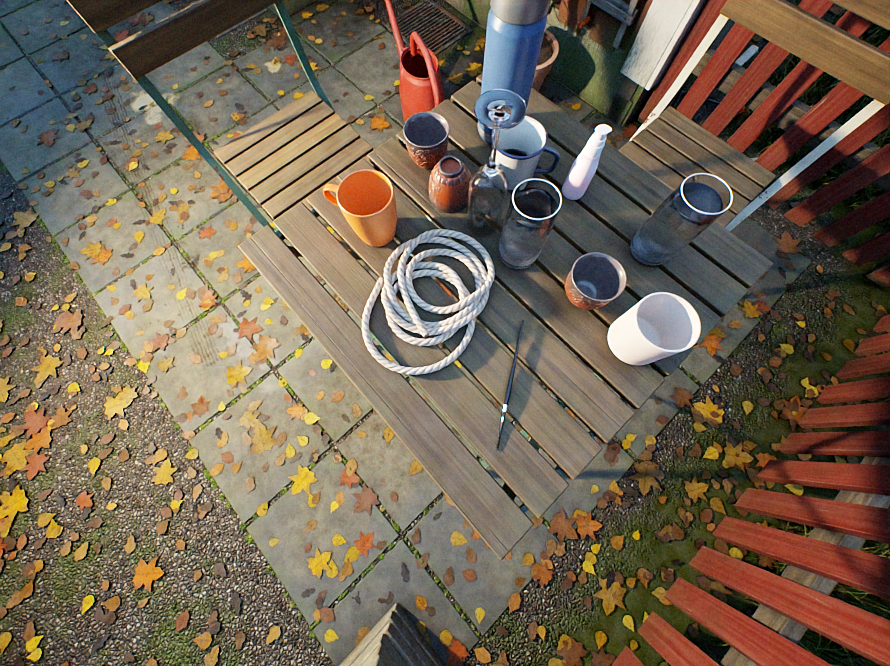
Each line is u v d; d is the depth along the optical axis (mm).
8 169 1558
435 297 558
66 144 1597
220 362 1278
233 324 1322
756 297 1327
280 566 1078
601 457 1161
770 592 781
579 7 1405
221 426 1208
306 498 1135
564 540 1092
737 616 794
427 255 566
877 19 701
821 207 1261
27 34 1819
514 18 452
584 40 1477
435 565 1073
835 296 1322
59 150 1587
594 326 540
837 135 835
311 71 1038
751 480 1133
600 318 551
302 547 1093
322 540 1098
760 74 1152
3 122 1641
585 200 610
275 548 1093
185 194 1507
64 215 1482
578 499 1124
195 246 1428
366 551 1085
